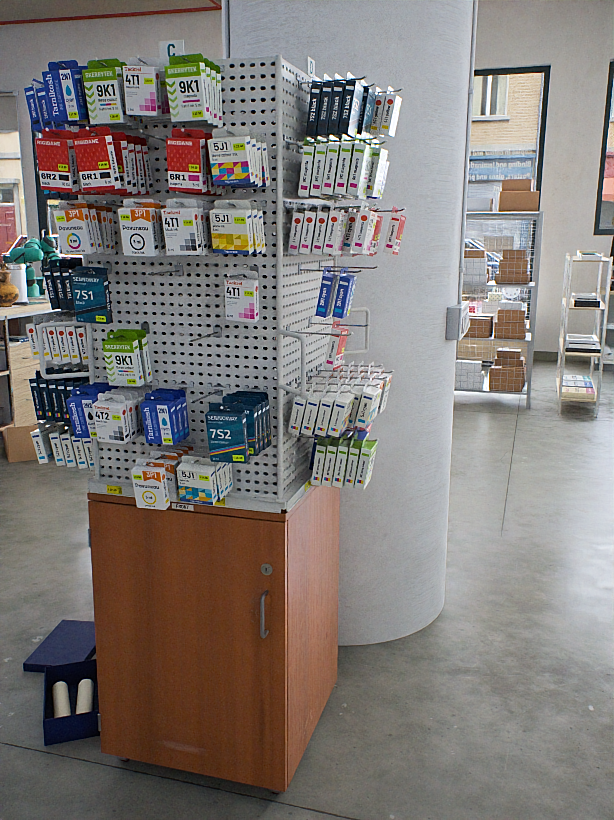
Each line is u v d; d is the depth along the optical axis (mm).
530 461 5206
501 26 8677
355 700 2552
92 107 1680
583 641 2932
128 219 1644
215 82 1664
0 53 10466
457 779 2195
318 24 2430
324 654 2376
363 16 2414
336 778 2194
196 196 1807
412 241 2616
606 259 6380
